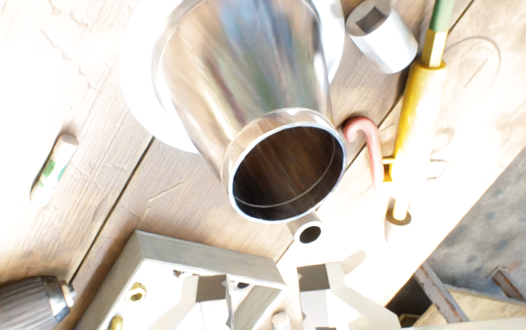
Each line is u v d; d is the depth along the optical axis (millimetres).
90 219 462
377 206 567
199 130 364
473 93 520
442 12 429
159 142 441
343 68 458
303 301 188
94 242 479
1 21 352
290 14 377
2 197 424
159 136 435
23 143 404
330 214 551
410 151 497
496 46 496
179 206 485
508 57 509
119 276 483
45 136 407
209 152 361
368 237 591
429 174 565
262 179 406
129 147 435
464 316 1967
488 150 573
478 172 588
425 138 488
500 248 2428
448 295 2031
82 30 372
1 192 421
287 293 600
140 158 449
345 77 463
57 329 522
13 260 460
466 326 152
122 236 483
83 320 515
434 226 616
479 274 2493
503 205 2256
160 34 385
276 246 553
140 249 467
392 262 629
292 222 499
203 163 467
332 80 461
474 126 546
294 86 352
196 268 483
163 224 490
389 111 503
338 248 585
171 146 447
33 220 444
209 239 519
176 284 533
